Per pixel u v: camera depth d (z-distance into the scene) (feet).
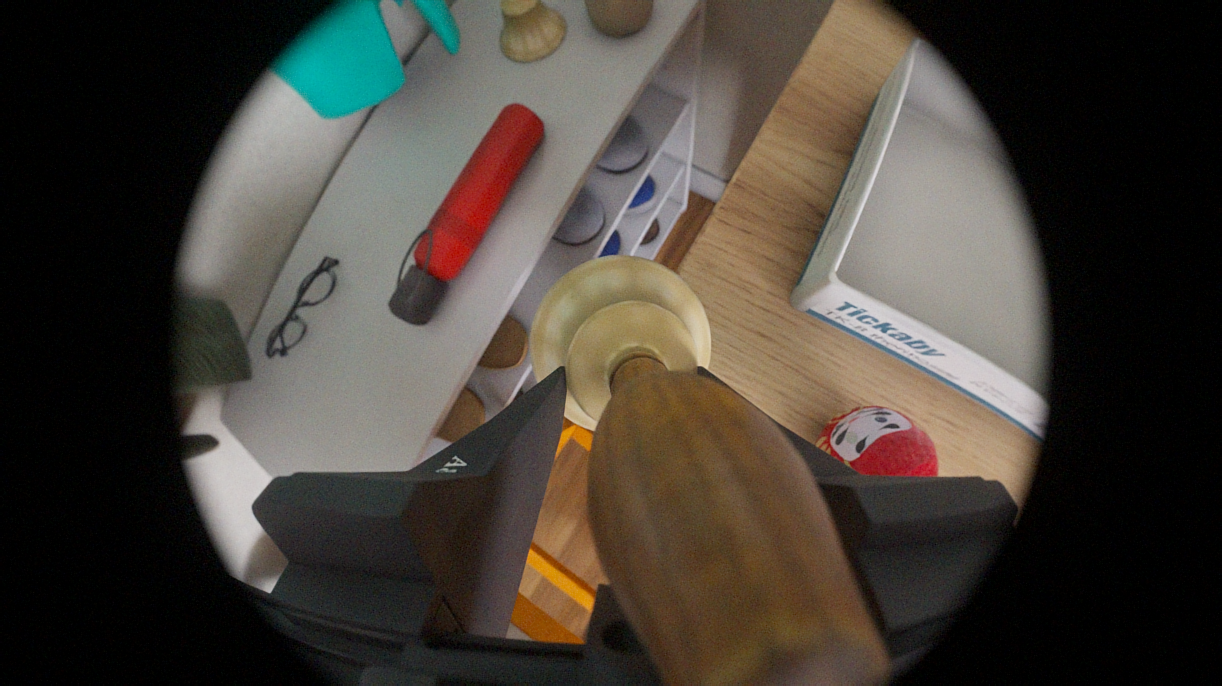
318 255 1.440
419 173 1.396
